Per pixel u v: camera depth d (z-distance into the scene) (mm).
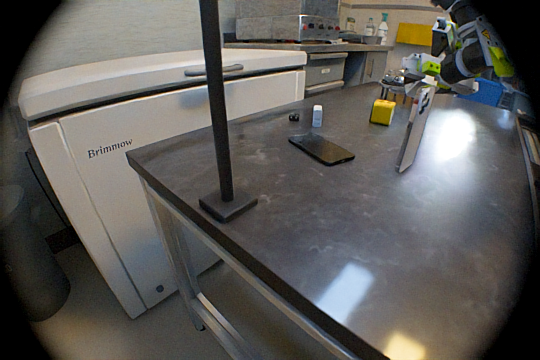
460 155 482
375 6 2106
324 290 225
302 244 275
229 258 340
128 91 564
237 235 288
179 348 810
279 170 423
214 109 258
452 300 208
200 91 713
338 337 209
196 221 344
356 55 1735
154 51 1175
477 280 224
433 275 234
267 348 819
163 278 882
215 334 654
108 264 692
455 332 182
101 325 860
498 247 260
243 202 324
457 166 439
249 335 859
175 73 632
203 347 818
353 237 284
